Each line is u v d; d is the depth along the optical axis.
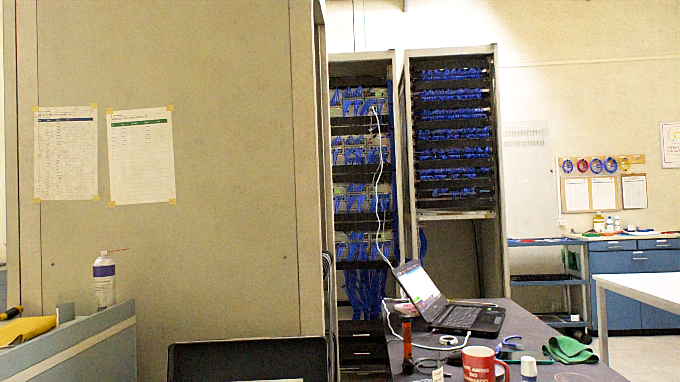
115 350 1.153
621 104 4.029
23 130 1.350
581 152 4.038
